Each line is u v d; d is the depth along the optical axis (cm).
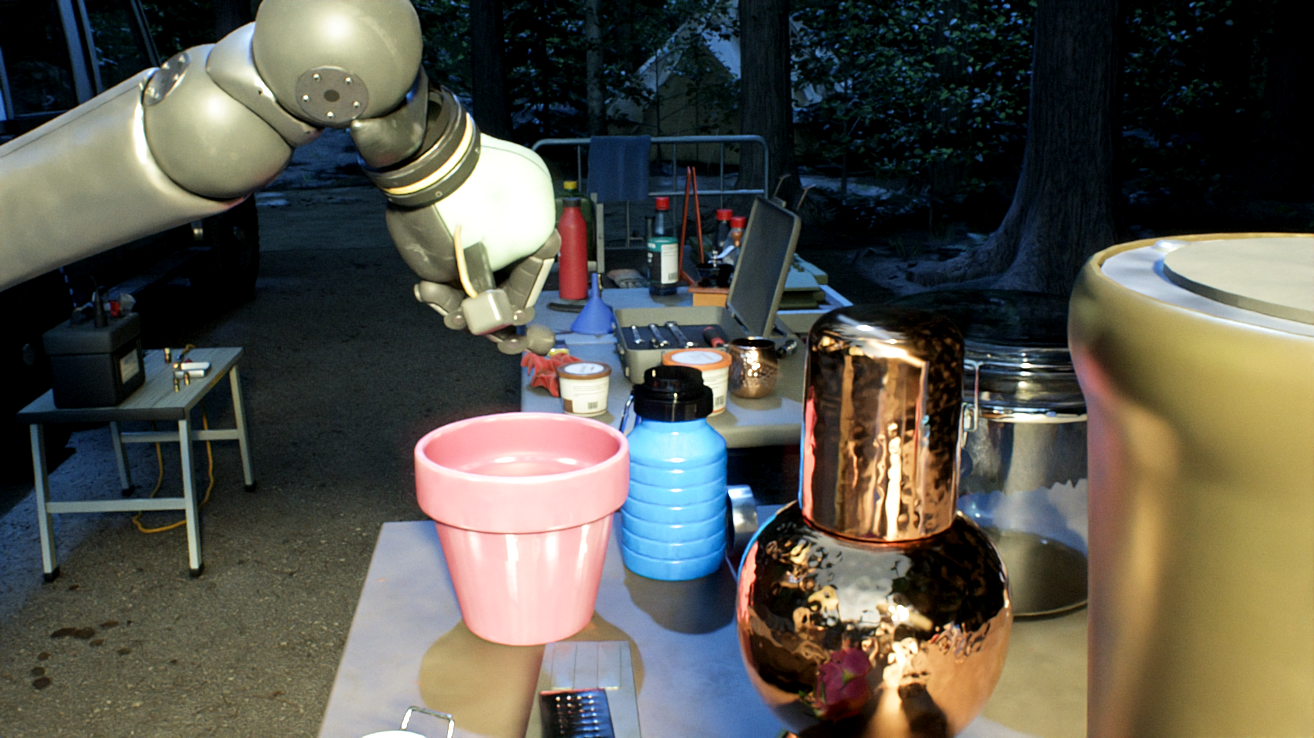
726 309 238.9
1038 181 616.7
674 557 82.6
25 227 55.7
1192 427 12.7
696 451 81.4
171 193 53.3
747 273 234.1
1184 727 14.0
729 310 236.2
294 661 257.3
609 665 58.6
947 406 52.3
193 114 50.6
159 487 364.4
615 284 372.5
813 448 54.4
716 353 193.1
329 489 364.7
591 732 50.5
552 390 201.0
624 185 438.1
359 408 452.2
